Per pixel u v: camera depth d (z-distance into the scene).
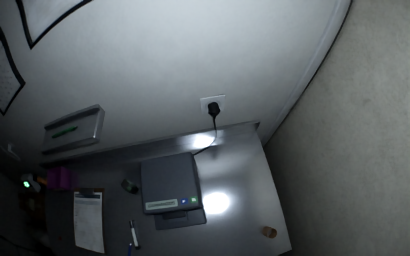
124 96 0.378
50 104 0.289
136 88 0.366
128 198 0.577
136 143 0.609
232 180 0.621
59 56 0.195
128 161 0.654
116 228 0.513
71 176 0.603
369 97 0.250
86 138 0.331
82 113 0.359
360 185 0.301
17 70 0.111
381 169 0.228
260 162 0.656
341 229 0.358
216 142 0.700
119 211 0.548
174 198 0.448
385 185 0.209
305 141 0.571
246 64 0.375
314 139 0.511
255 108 0.582
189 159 0.507
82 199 0.551
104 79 0.307
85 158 0.608
